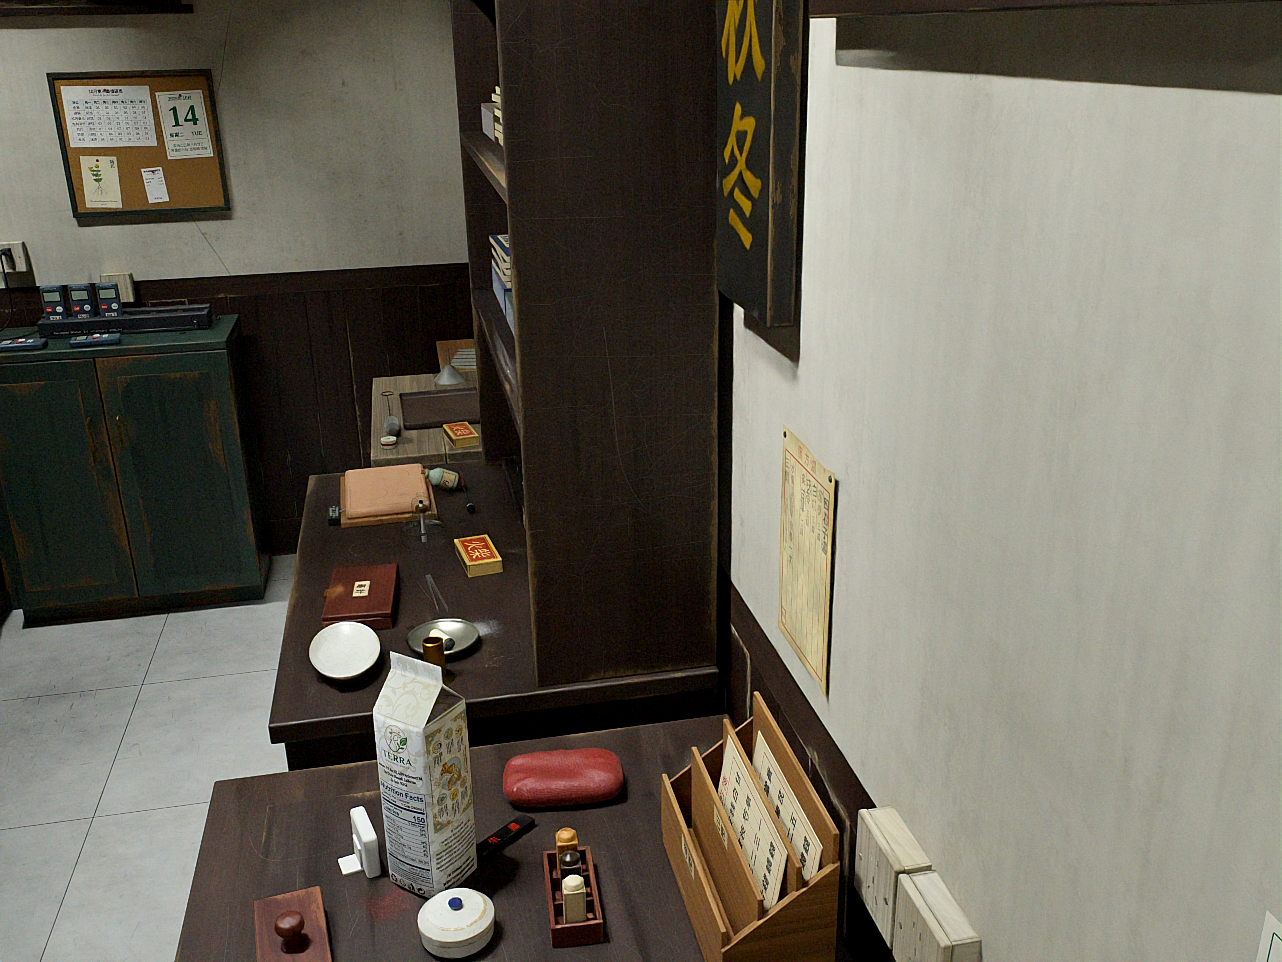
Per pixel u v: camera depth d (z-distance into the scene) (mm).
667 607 1564
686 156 1361
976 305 828
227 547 3574
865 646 1104
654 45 1311
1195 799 635
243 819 1378
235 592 3683
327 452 3930
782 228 1164
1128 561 676
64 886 2466
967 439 861
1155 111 616
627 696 1586
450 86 3608
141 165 3498
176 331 3475
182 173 3529
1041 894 813
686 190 1375
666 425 1473
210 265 3648
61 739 2986
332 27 3484
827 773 1249
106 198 3510
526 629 1720
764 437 1365
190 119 3481
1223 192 571
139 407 3376
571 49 1295
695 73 1331
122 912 2390
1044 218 731
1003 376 800
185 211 3562
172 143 3494
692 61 1325
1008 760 843
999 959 886
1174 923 664
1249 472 570
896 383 978
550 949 1173
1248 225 556
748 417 1423
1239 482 578
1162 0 563
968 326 843
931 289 897
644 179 1361
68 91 3391
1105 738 716
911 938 965
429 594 1833
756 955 1080
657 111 1337
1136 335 649
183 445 3439
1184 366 611
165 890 2449
